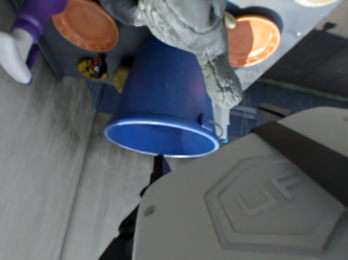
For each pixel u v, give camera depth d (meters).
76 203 1.239
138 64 0.467
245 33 0.454
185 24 0.210
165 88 0.400
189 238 0.055
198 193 0.071
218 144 0.438
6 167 0.511
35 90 0.589
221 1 0.221
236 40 0.476
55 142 0.804
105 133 0.463
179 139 0.613
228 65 0.251
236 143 0.090
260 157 0.073
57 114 0.777
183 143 0.604
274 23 0.409
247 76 0.616
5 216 0.539
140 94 0.404
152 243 0.062
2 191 0.509
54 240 0.988
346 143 0.059
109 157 1.369
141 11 0.227
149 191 0.090
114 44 0.515
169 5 0.198
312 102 1.871
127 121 0.374
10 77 0.468
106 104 1.493
